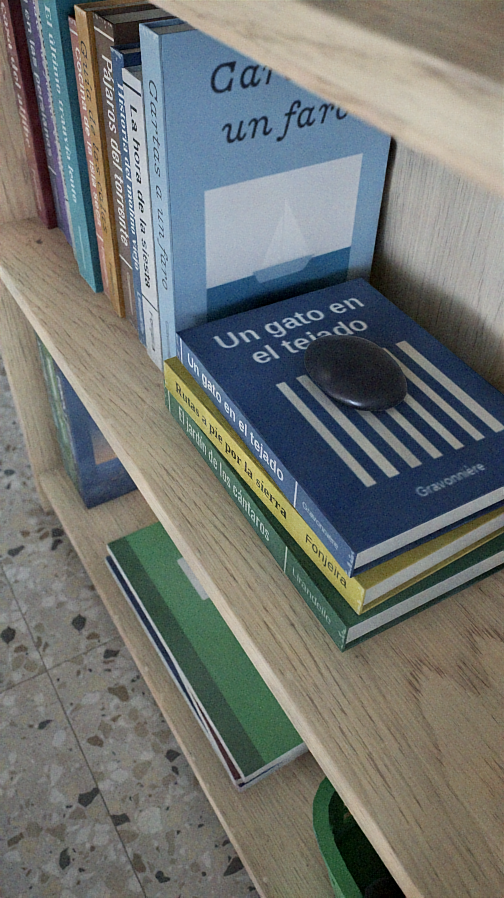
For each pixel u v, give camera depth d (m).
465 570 0.461
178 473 0.540
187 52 0.438
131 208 0.560
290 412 0.477
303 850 0.708
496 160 0.161
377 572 0.416
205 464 0.547
